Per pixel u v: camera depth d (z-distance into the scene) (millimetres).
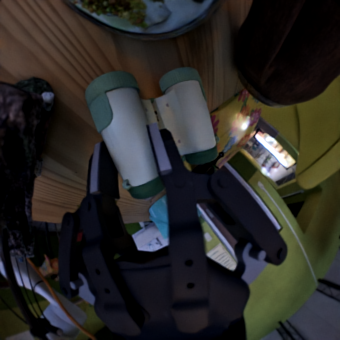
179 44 57
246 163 1454
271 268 766
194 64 82
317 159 215
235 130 303
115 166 74
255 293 672
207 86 118
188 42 57
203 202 53
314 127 182
